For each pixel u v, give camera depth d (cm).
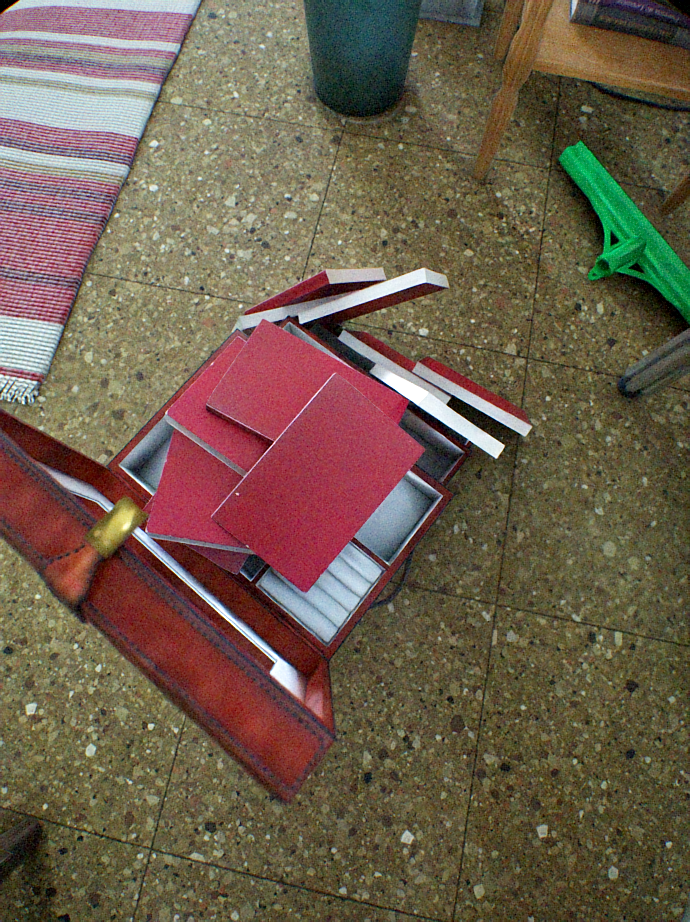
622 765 56.3
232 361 43.4
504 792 55.5
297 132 79.4
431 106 81.0
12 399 67.2
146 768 55.9
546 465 65.3
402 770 56.0
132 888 52.8
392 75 74.3
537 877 53.4
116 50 83.3
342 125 79.8
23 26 85.5
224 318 70.6
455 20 85.7
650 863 53.7
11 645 59.1
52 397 67.3
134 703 57.6
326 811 54.9
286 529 39.1
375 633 59.8
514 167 77.8
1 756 56.0
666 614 60.6
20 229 73.8
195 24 85.6
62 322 69.5
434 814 54.9
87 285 71.9
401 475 40.0
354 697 58.0
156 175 77.0
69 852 53.7
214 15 86.2
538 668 58.9
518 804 55.2
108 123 78.6
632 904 52.6
